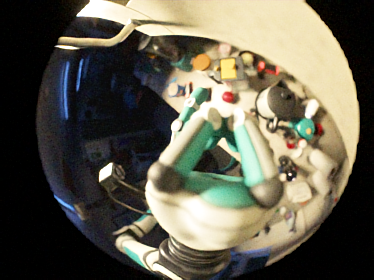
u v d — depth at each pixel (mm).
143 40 324
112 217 881
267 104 278
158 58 801
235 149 94
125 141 1559
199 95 120
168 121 2075
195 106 121
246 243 333
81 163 1248
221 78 342
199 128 59
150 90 1916
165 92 800
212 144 100
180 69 622
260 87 449
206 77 604
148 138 1849
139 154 1340
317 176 204
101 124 1297
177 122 114
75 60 794
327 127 212
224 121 77
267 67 299
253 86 468
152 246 684
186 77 681
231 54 501
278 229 246
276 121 270
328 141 200
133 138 1696
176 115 1945
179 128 108
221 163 1280
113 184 54
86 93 3326
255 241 290
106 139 1204
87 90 3553
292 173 235
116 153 1684
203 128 60
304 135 243
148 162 1462
